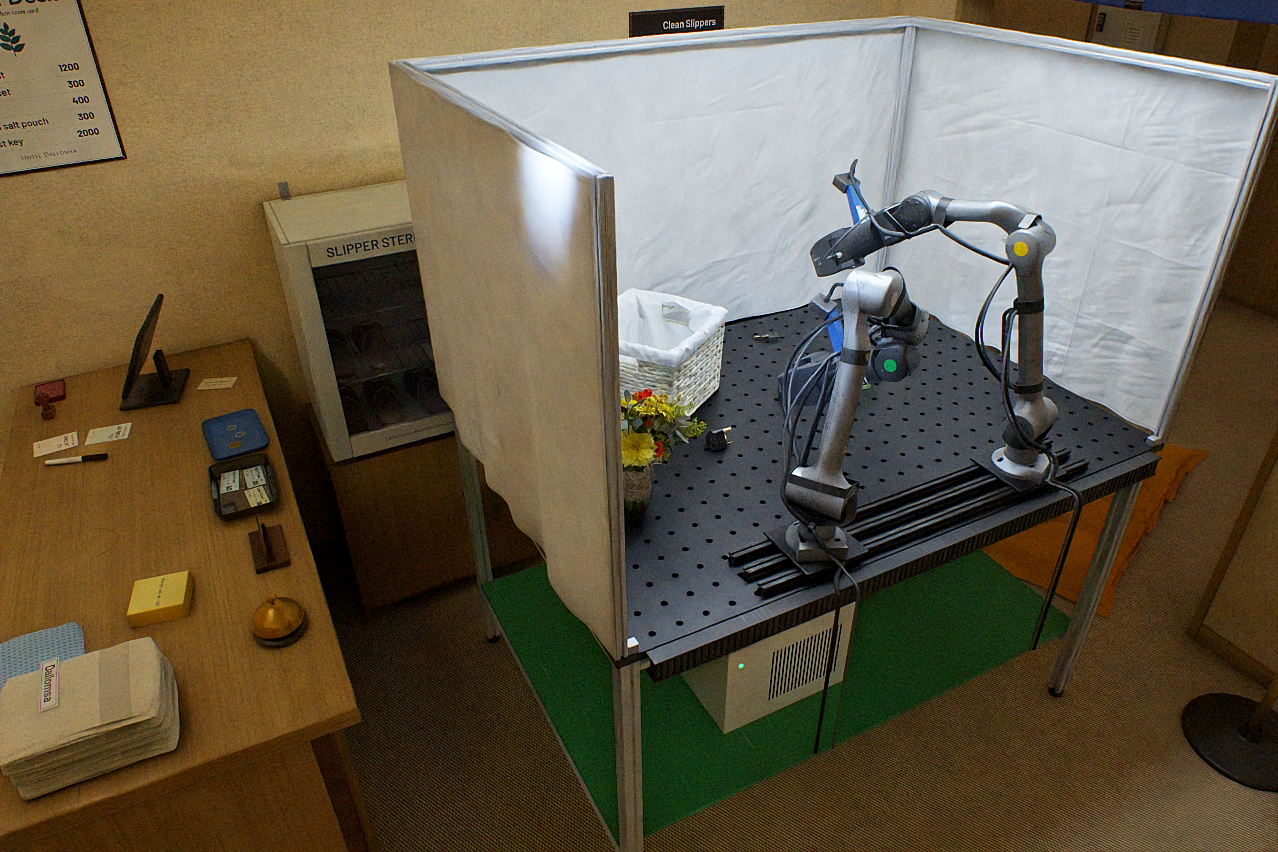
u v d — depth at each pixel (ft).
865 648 6.930
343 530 7.799
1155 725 7.110
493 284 4.459
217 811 4.151
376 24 6.992
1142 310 5.965
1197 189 5.393
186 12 6.349
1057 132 6.194
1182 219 5.527
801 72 6.902
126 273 6.999
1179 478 9.864
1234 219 5.136
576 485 4.131
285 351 7.928
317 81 6.991
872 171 7.759
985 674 7.636
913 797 6.608
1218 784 6.608
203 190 6.979
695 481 5.726
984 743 7.013
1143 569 8.761
